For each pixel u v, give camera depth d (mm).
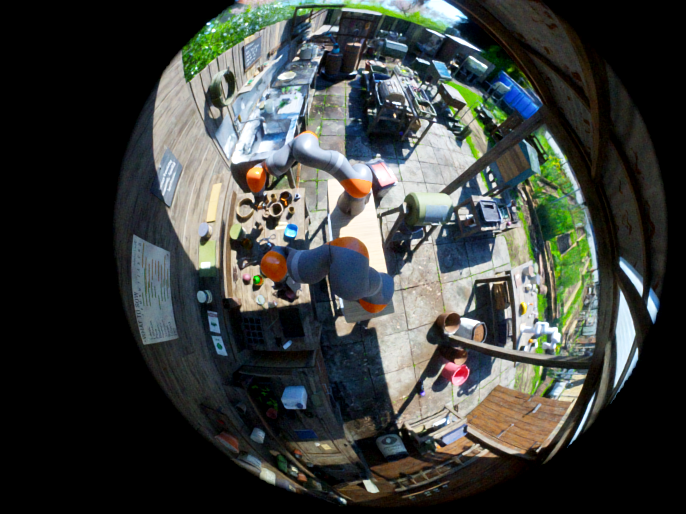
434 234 2625
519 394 1593
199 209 620
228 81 527
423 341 2102
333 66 2605
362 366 1761
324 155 802
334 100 2802
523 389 2408
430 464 702
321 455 502
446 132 3589
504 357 1181
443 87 3389
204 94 375
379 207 2446
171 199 339
